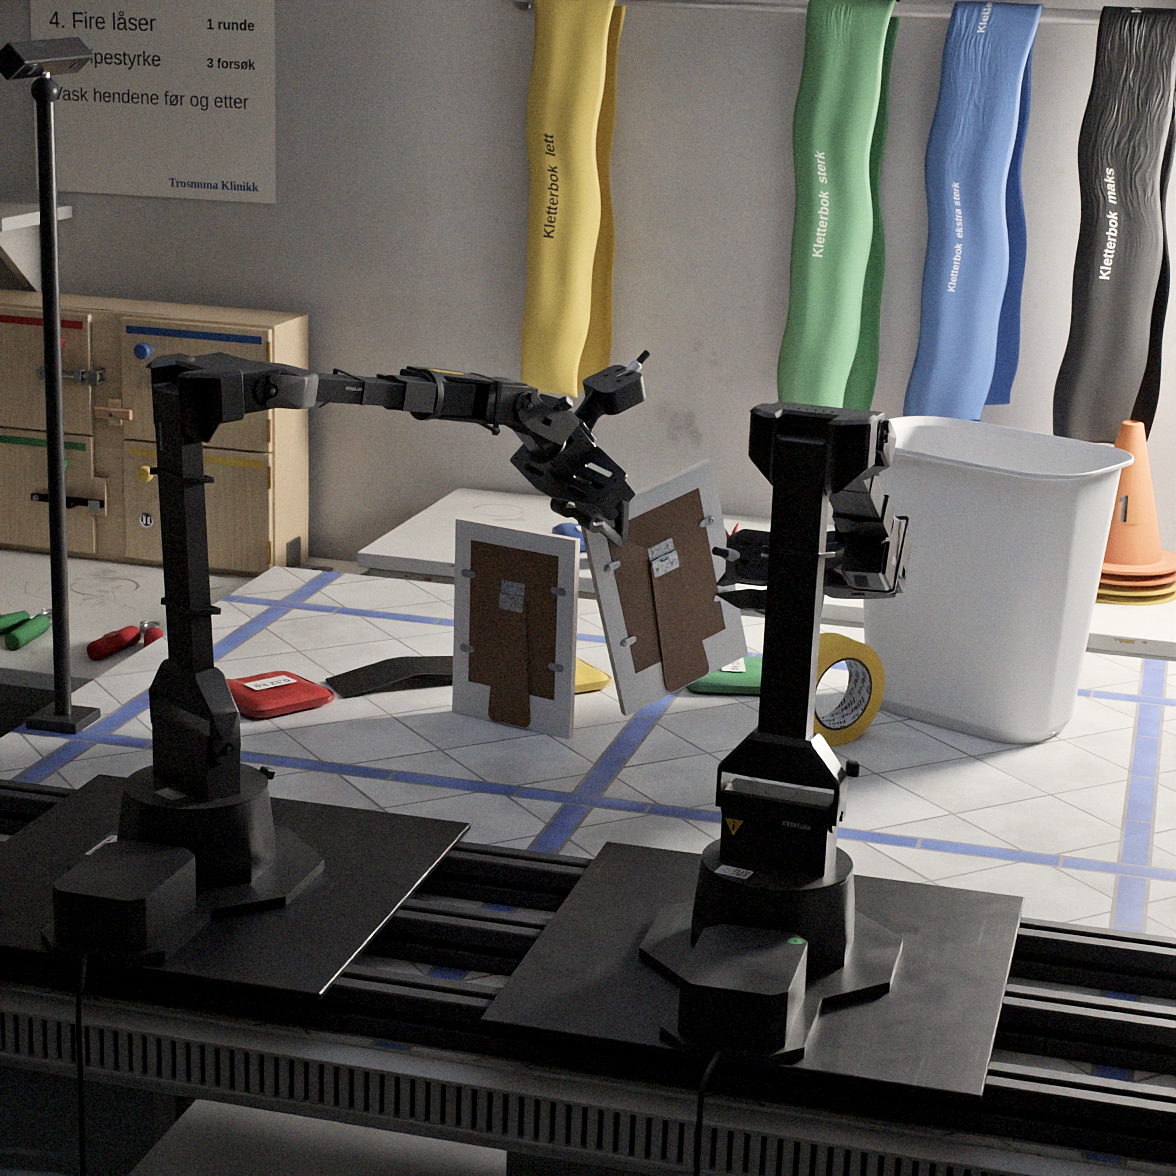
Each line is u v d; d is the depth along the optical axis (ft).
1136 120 10.203
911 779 7.917
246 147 11.739
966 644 8.277
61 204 12.122
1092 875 7.137
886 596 6.841
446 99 11.387
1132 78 10.166
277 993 5.849
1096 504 8.102
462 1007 5.828
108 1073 5.993
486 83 11.309
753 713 8.547
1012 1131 5.518
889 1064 5.546
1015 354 10.692
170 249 12.010
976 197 10.490
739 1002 5.516
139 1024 5.967
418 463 11.919
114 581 11.585
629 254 11.322
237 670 8.838
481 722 8.344
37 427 11.839
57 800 7.095
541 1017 5.726
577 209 11.014
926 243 10.900
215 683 6.311
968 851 7.295
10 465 11.940
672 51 11.011
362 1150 9.598
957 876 7.092
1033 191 10.701
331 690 8.641
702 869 6.039
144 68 11.793
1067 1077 5.554
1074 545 8.065
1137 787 7.916
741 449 11.411
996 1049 5.973
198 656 6.303
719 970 5.613
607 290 11.199
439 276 11.629
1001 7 10.262
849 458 5.784
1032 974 6.381
